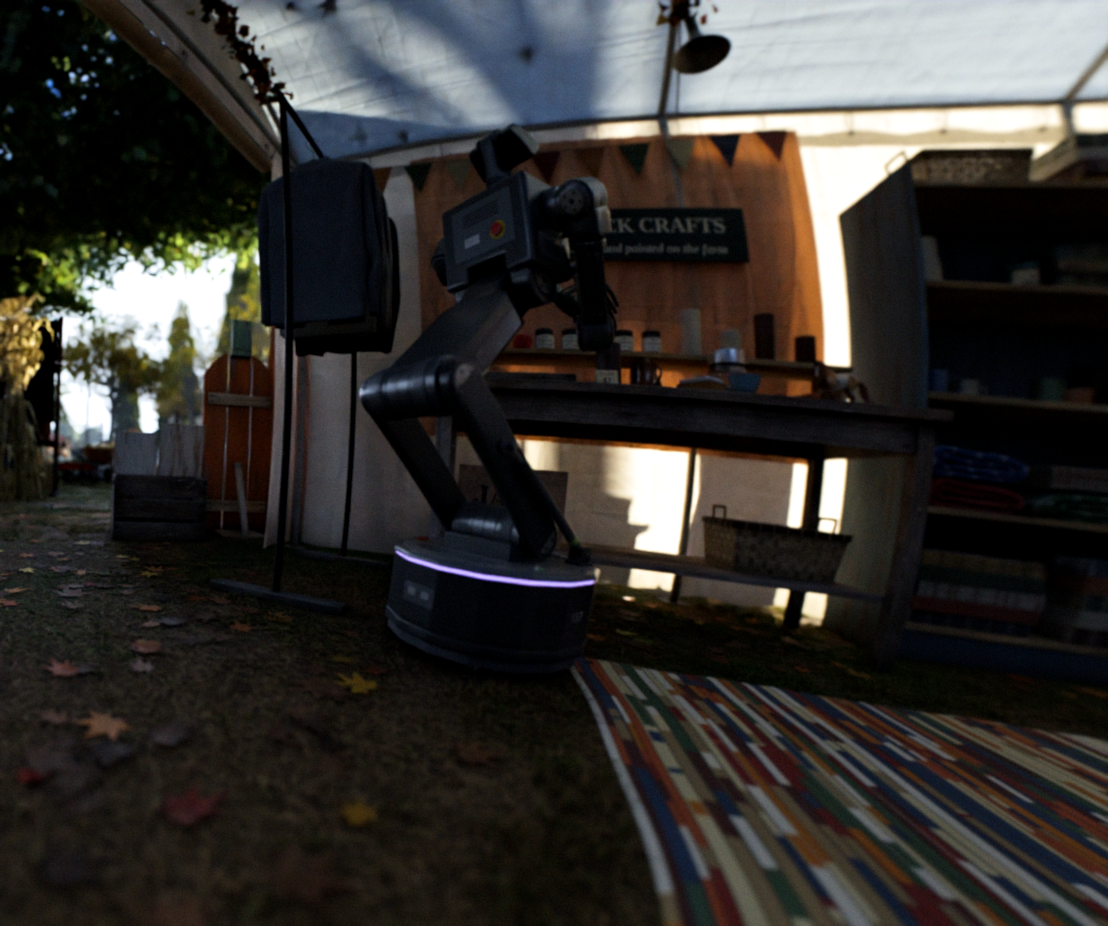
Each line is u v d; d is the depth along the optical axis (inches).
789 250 31.10
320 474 92.52
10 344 164.55
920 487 15.38
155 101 121.24
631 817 14.09
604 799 15.46
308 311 61.28
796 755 13.78
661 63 33.56
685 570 35.08
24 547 85.38
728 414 30.32
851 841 7.42
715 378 31.38
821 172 25.23
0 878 15.41
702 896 9.12
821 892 6.49
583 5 33.31
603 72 40.10
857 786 9.61
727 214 36.02
